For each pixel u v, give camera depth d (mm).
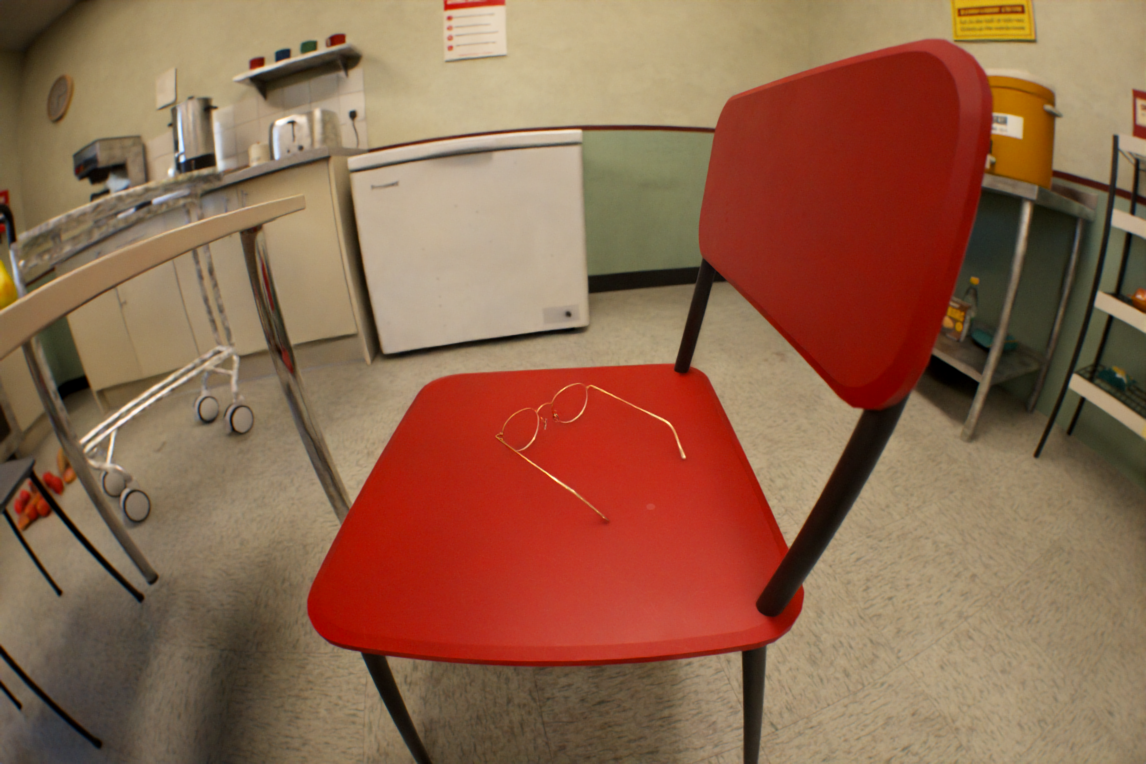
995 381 1051
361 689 579
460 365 1699
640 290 2496
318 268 1494
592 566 332
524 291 1775
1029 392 1293
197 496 955
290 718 493
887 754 452
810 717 543
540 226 1673
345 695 561
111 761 221
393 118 1770
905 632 648
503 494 407
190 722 403
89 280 150
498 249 1670
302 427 617
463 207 1559
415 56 1654
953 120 134
